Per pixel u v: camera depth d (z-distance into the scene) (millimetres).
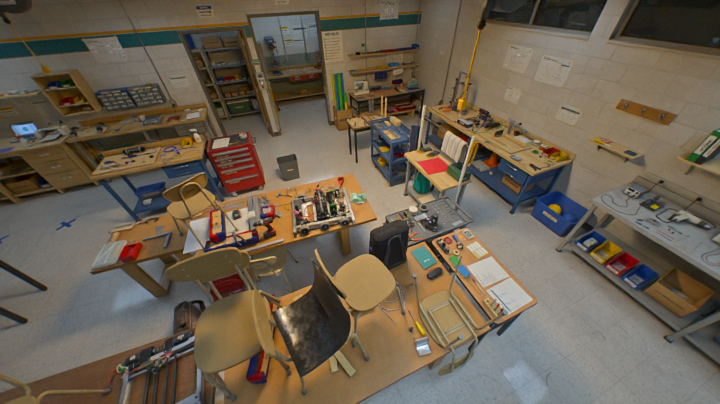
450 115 4480
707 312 2462
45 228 3626
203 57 5511
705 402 1985
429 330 1763
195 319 2437
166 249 2391
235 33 5836
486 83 4284
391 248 1962
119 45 3864
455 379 2147
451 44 4789
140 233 2555
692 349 2275
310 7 4534
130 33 3836
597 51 2785
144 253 2359
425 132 5732
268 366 1617
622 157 2829
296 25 6698
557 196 3590
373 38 5287
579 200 3383
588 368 2184
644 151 2642
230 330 1308
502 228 3455
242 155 3632
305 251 3222
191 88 4567
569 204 3461
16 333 2501
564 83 3177
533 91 3572
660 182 2538
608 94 2797
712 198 2290
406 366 1615
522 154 3459
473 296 1951
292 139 5599
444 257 2231
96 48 3785
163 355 1676
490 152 4511
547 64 3300
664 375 2130
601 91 2848
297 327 1408
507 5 1278
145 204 3680
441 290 2012
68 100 3963
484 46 4125
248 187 4027
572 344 2333
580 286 2775
